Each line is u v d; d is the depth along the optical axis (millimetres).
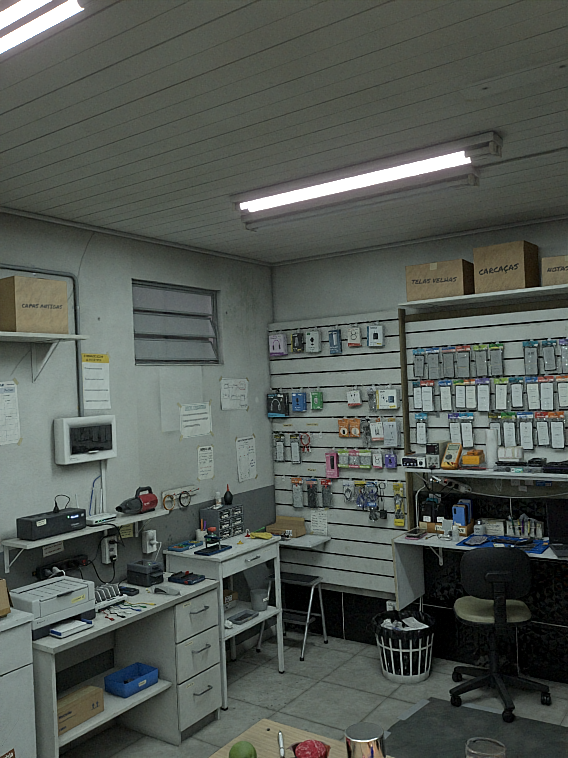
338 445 4694
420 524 4254
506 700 3573
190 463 4279
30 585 3139
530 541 3824
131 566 3708
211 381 4476
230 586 4478
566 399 3896
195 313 4447
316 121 2358
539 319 3983
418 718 3618
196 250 4371
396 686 4010
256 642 4744
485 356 4155
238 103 2180
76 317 3587
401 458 4137
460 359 4228
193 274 4373
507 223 4066
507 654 4132
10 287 3077
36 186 2956
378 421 4486
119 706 3215
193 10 1632
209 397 4453
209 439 4436
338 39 1798
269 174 2928
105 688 3377
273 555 4228
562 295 3926
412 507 4450
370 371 4545
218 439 4510
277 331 4990
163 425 4099
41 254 3441
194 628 3542
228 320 4646
